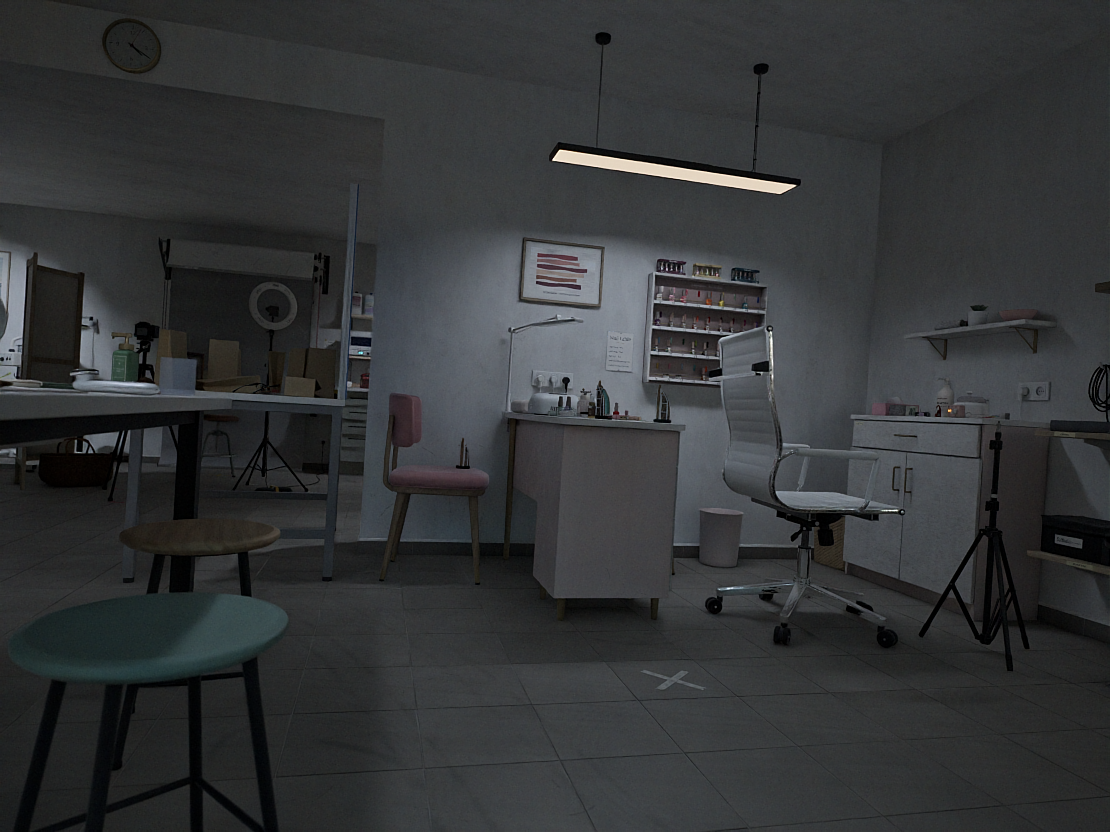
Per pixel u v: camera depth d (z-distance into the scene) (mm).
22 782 1368
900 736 1817
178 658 836
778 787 1523
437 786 1444
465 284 3683
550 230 3784
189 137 4843
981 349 3467
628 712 1863
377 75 3559
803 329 4152
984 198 3502
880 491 3568
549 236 3783
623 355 3889
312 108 3496
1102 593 2829
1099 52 2971
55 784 1368
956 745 1783
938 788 1560
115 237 7188
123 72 3292
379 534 3604
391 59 3568
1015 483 3040
